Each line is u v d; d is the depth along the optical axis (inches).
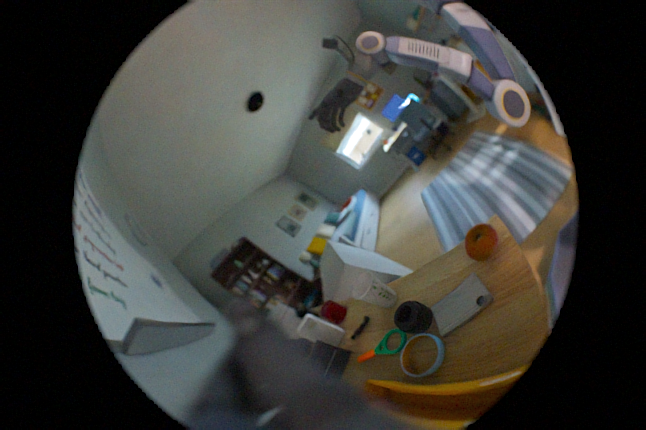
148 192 28.49
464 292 6.00
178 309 13.43
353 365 9.91
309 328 14.78
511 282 3.10
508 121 2.98
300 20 26.94
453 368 3.04
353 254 48.22
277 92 65.43
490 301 3.86
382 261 50.00
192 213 62.20
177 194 45.76
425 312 7.53
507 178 20.30
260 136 83.61
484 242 5.25
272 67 46.48
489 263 5.46
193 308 23.02
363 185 140.08
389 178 127.91
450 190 48.93
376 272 31.06
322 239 114.98
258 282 78.71
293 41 38.75
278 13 17.59
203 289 58.63
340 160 135.26
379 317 12.80
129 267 6.27
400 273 34.63
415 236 59.00
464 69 3.24
